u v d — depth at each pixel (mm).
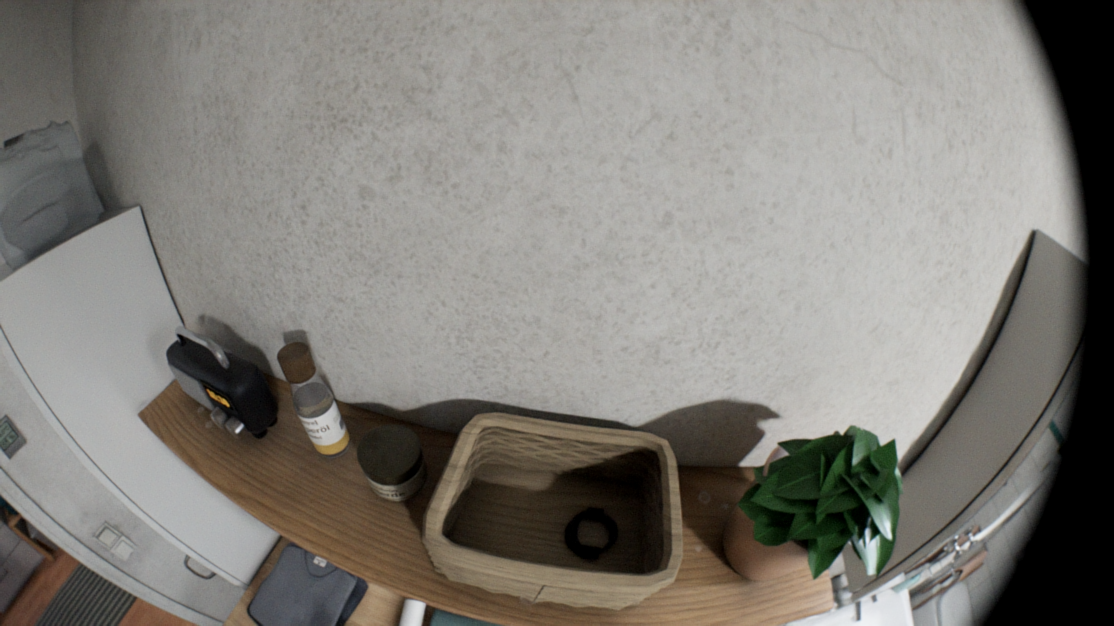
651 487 262
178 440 344
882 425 200
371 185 275
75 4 269
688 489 285
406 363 361
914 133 99
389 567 243
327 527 276
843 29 101
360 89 238
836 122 135
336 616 513
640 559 223
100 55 309
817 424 237
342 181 281
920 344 150
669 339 256
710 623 151
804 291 196
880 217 143
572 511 283
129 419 393
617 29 169
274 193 311
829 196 160
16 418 284
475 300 296
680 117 182
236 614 493
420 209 272
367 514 294
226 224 359
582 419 324
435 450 370
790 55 132
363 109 245
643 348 267
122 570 450
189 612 616
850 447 124
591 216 233
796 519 126
